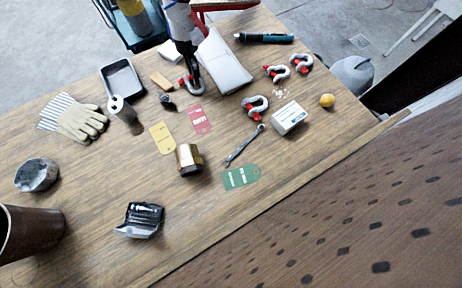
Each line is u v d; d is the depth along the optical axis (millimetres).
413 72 1096
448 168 105
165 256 470
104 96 652
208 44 707
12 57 1923
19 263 464
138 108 632
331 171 352
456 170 98
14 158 569
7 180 544
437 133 179
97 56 1907
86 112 600
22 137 596
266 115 617
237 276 140
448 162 112
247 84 665
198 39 470
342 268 80
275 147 576
